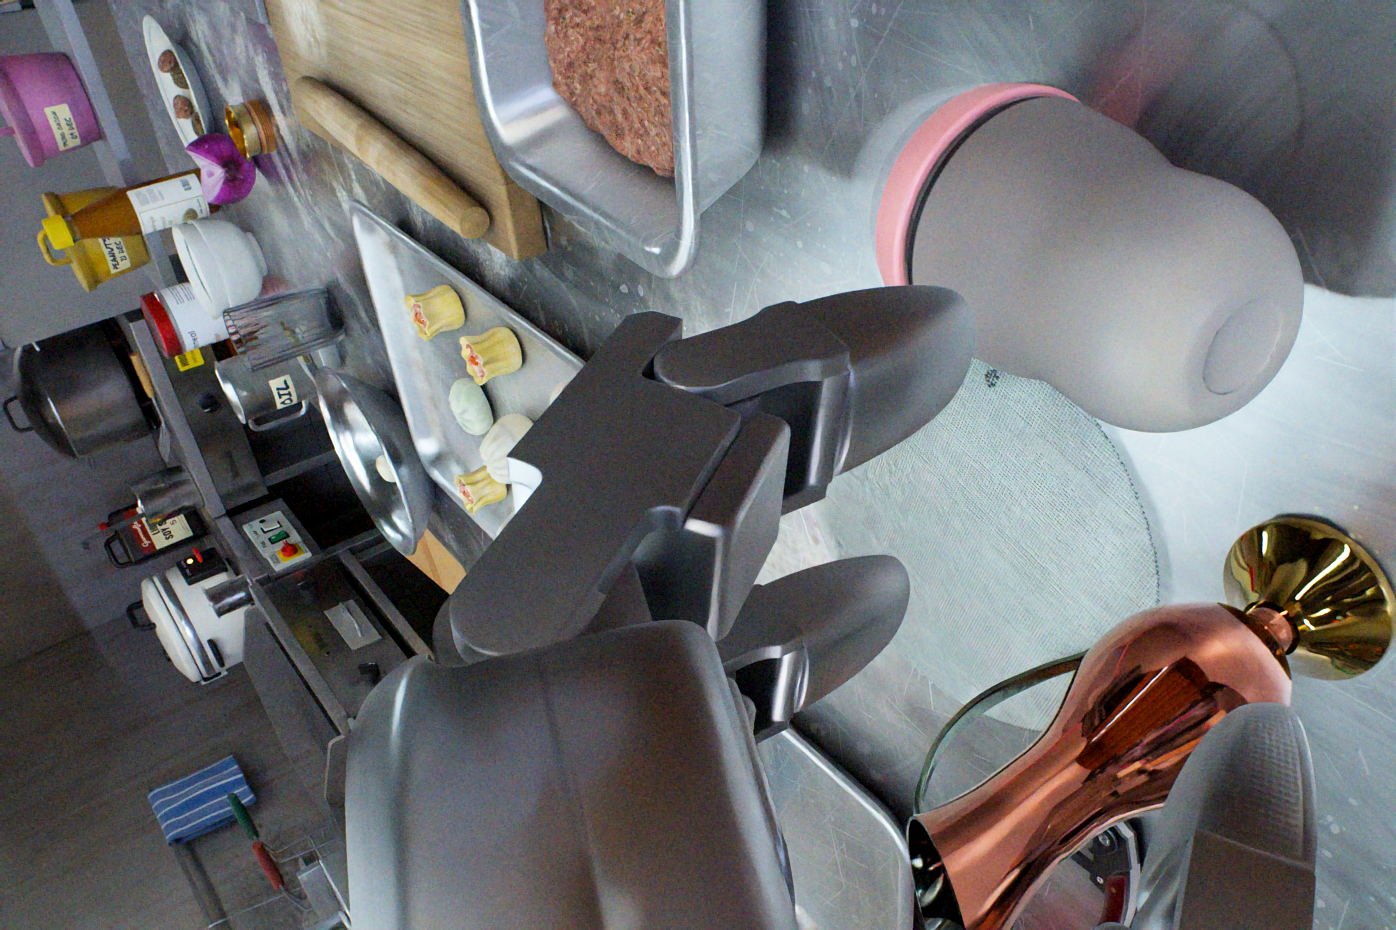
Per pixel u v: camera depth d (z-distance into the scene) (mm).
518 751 94
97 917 2953
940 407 168
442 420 1008
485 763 93
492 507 975
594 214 476
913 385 157
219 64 1107
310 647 2742
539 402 797
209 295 1338
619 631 104
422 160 688
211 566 3124
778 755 724
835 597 194
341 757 2602
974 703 314
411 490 1071
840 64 411
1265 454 337
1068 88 337
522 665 100
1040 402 399
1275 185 298
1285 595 329
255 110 1040
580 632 107
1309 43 275
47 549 3594
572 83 501
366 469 1218
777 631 185
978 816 266
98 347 2906
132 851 3115
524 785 92
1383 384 298
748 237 504
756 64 425
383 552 3059
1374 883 372
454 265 817
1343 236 289
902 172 310
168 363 2838
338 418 1190
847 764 650
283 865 3070
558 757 94
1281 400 325
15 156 2393
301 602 2871
